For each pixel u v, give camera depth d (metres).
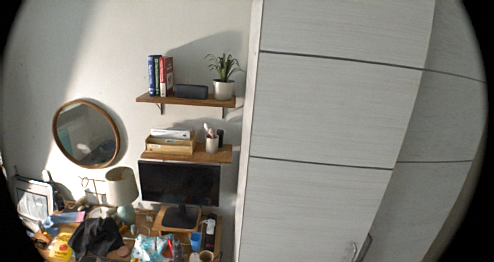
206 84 1.232
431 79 0.644
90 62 1.174
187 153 1.183
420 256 0.931
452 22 0.586
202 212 1.514
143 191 1.272
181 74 1.211
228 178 1.430
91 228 1.178
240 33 1.151
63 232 1.169
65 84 1.207
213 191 1.272
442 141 0.718
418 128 0.698
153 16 1.112
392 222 0.831
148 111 1.273
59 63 1.167
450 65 0.630
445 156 0.740
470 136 0.718
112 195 1.173
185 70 1.205
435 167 0.753
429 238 0.888
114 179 1.303
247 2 1.104
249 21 1.134
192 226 1.266
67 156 1.331
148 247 1.160
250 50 0.974
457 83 0.650
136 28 1.127
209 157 1.175
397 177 0.758
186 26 1.133
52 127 1.256
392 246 0.882
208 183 1.254
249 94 0.861
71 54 1.155
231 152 1.248
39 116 1.264
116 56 1.169
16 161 1.369
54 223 1.211
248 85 0.956
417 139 0.711
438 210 0.830
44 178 1.413
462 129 0.707
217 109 1.280
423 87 0.652
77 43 1.137
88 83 1.211
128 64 1.185
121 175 1.244
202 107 1.274
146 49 1.163
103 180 1.419
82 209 1.377
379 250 0.884
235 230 1.275
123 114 1.275
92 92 1.228
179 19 1.121
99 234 1.176
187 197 1.285
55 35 1.116
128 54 1.168
